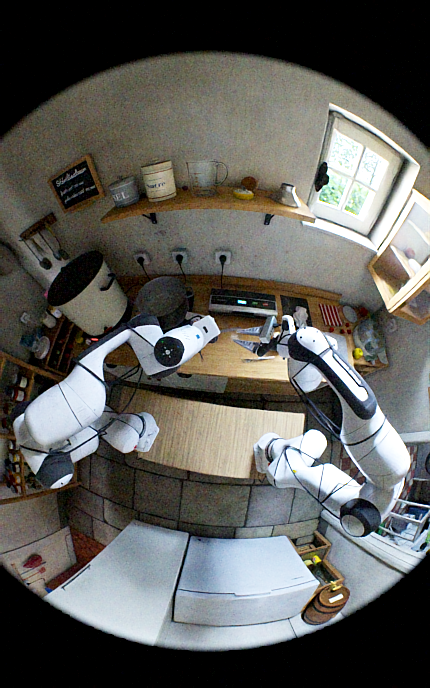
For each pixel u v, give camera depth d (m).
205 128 0.258
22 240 0.526
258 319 0.931
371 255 0.579
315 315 0.933
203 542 0.953
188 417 0.868
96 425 0.471
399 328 0.720
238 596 0.294
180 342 0.366
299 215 0.395
